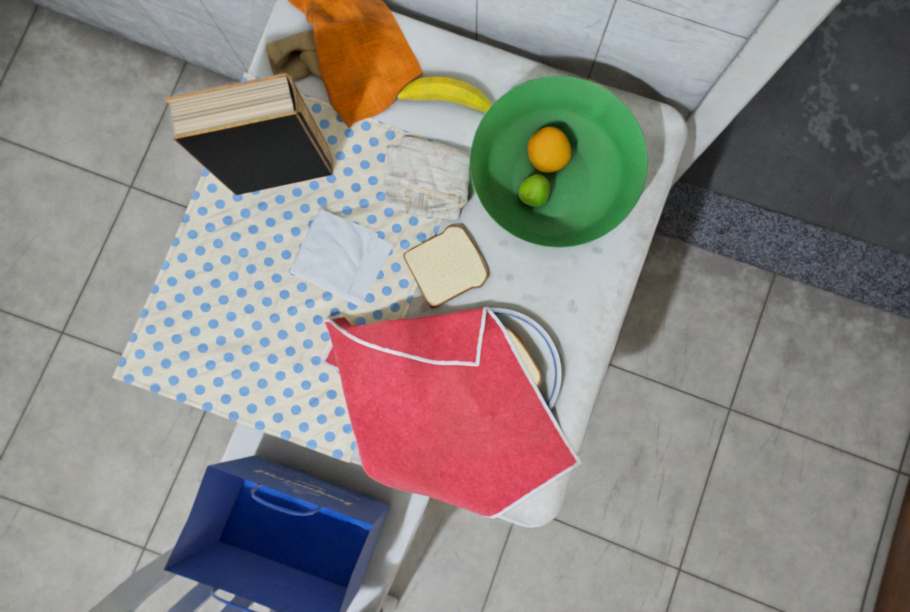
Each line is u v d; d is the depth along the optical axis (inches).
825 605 68.96
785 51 38.50
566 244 42.21
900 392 71.55
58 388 72.64
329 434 44.00
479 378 42.63
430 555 69.95
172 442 71.76
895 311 72.52
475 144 43.04
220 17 62.65
